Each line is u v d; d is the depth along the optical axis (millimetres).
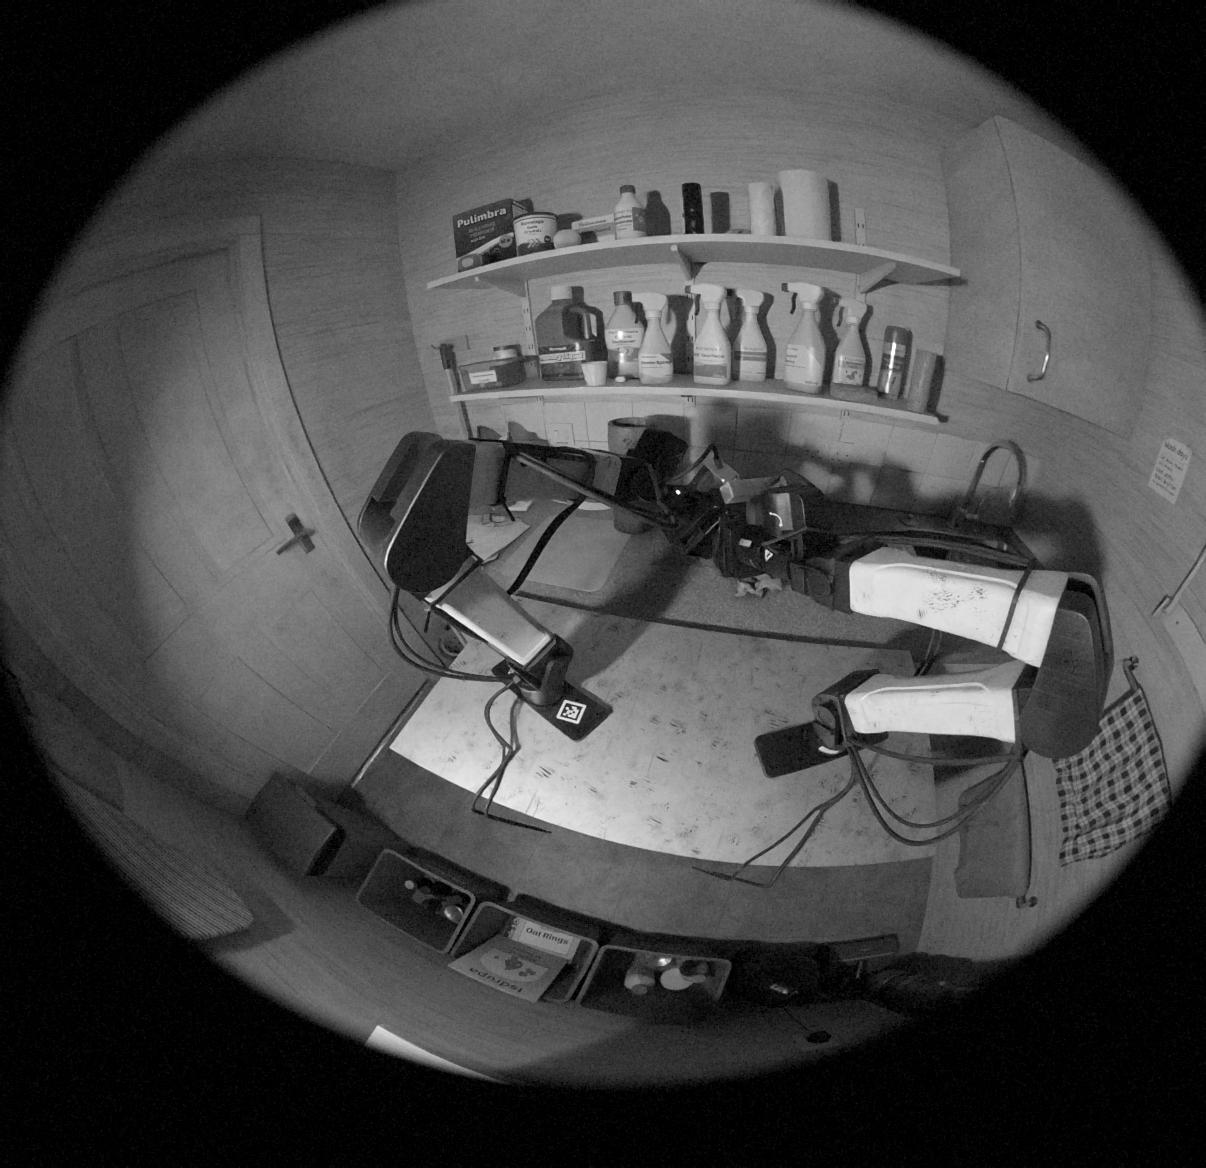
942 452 783
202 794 326
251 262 405
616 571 792
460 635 1082
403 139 437
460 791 995
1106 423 288
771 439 958
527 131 510
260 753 613
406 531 213
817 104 280
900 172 351
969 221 316
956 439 743
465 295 924
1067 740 73
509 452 263
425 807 913
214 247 291
